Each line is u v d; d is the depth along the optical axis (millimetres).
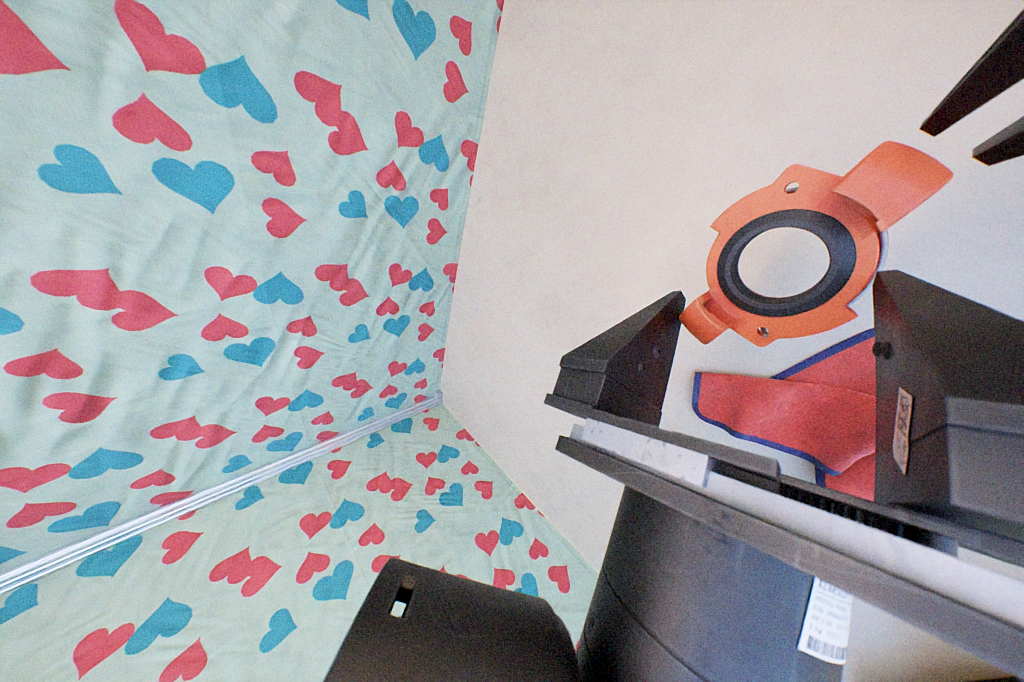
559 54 289
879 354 80
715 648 50
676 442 68
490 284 466
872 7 144
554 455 456
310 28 220
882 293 80
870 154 70
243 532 357
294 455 457
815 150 179
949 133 138
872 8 144
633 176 271
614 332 123
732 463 57
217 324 289
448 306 561
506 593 75
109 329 226
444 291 530
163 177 206
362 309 420
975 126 131
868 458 181
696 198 239
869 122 158
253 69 211
